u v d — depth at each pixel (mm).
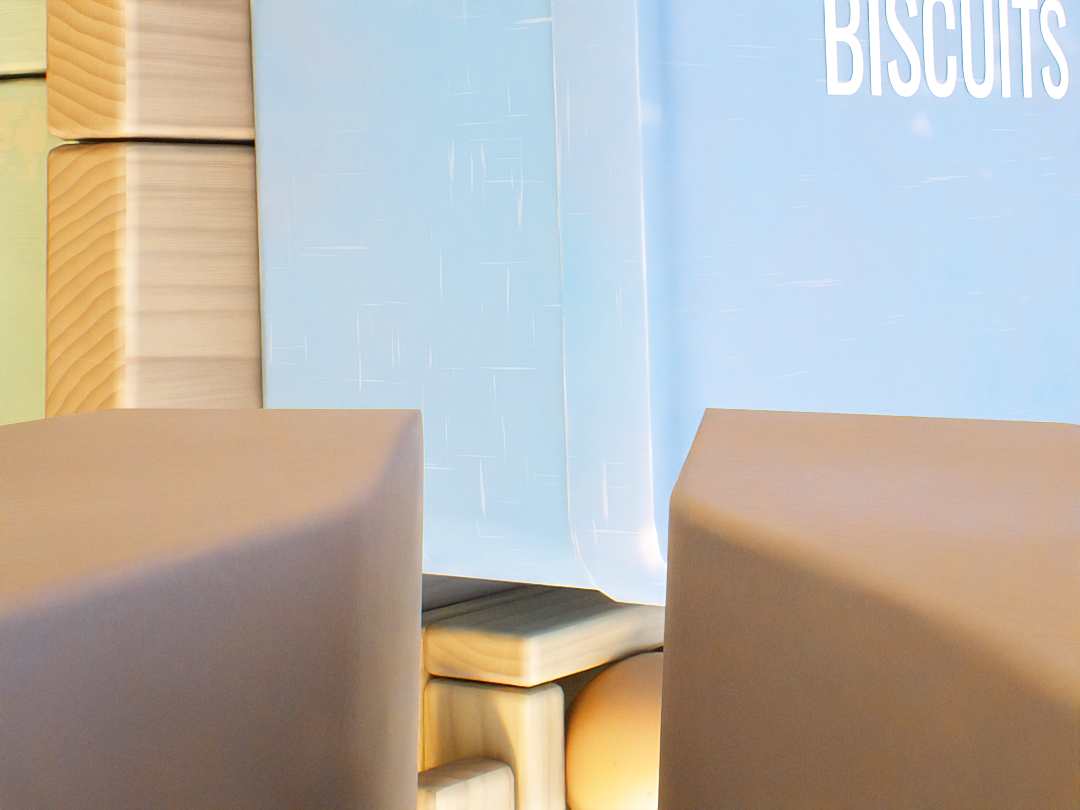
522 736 438
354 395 416
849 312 437
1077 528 59
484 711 442
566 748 447
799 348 422
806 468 68
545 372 392
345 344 417
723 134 404
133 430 76
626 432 380
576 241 386
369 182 413
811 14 429
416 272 407
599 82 383
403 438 76
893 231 452
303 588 58
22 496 61
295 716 59
